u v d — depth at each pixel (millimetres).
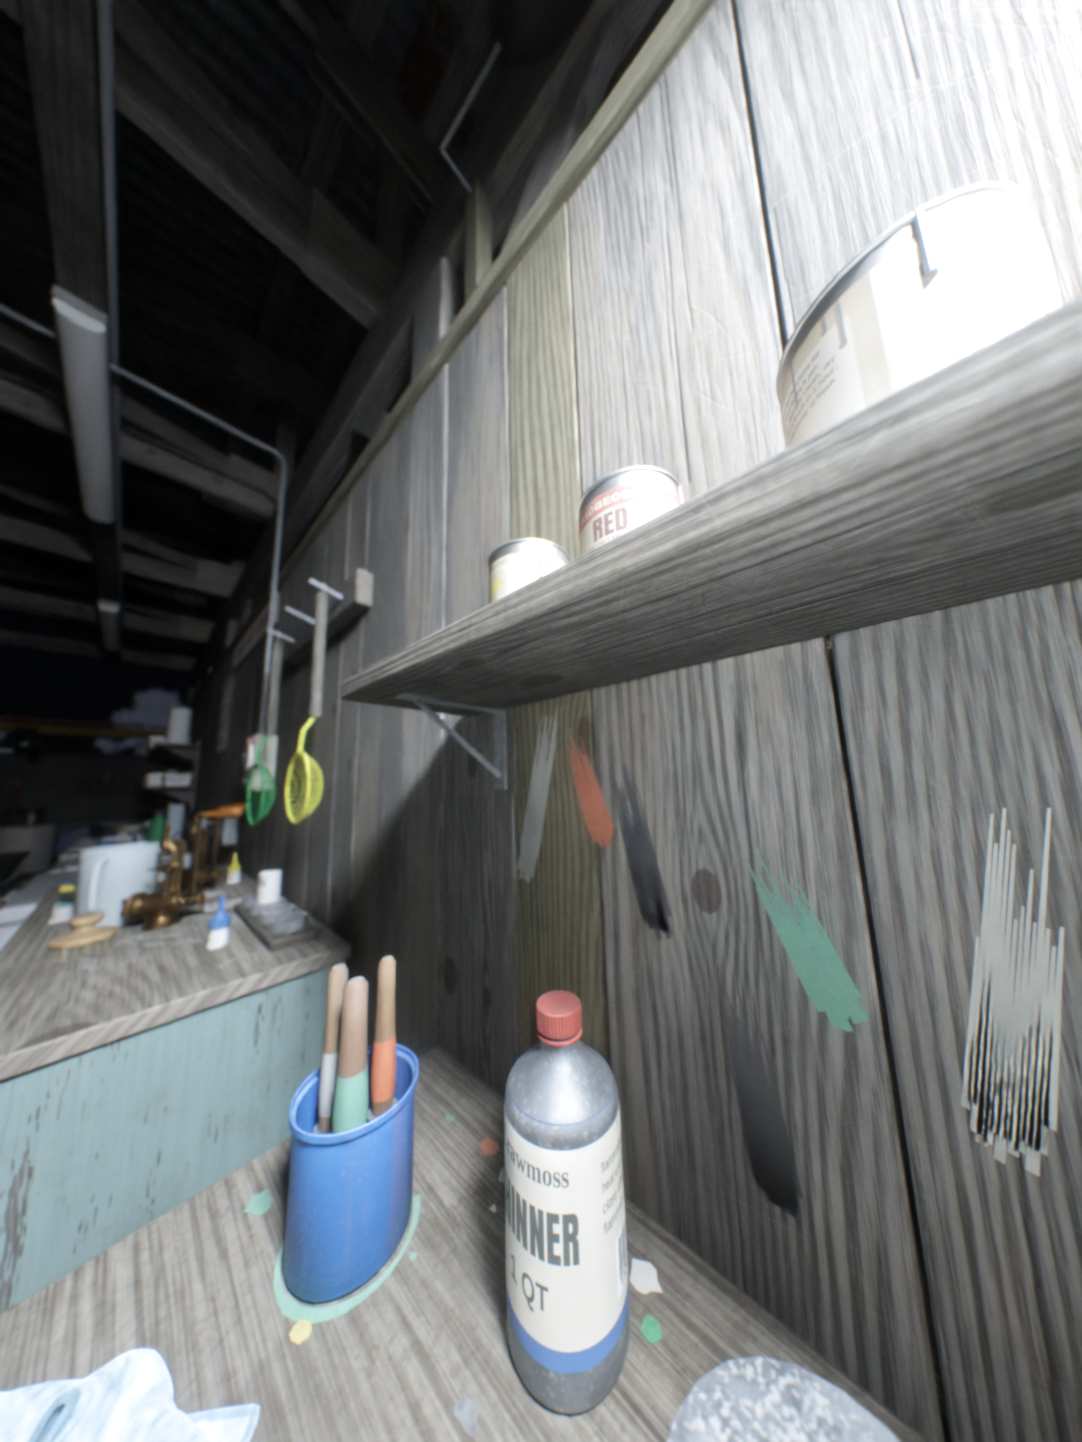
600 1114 260
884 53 313
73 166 864
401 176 1345
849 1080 269
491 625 274
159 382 2287
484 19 1239
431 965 623
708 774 355
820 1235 272
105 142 842
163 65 863
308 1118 345
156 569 2605
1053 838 220
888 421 132
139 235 1668
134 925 930
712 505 171
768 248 464
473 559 653
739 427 365
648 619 258
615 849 414
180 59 881
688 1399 157
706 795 354
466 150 863
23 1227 475
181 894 937
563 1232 239
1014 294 157
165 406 2425
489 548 624
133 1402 228
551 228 592
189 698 4469
